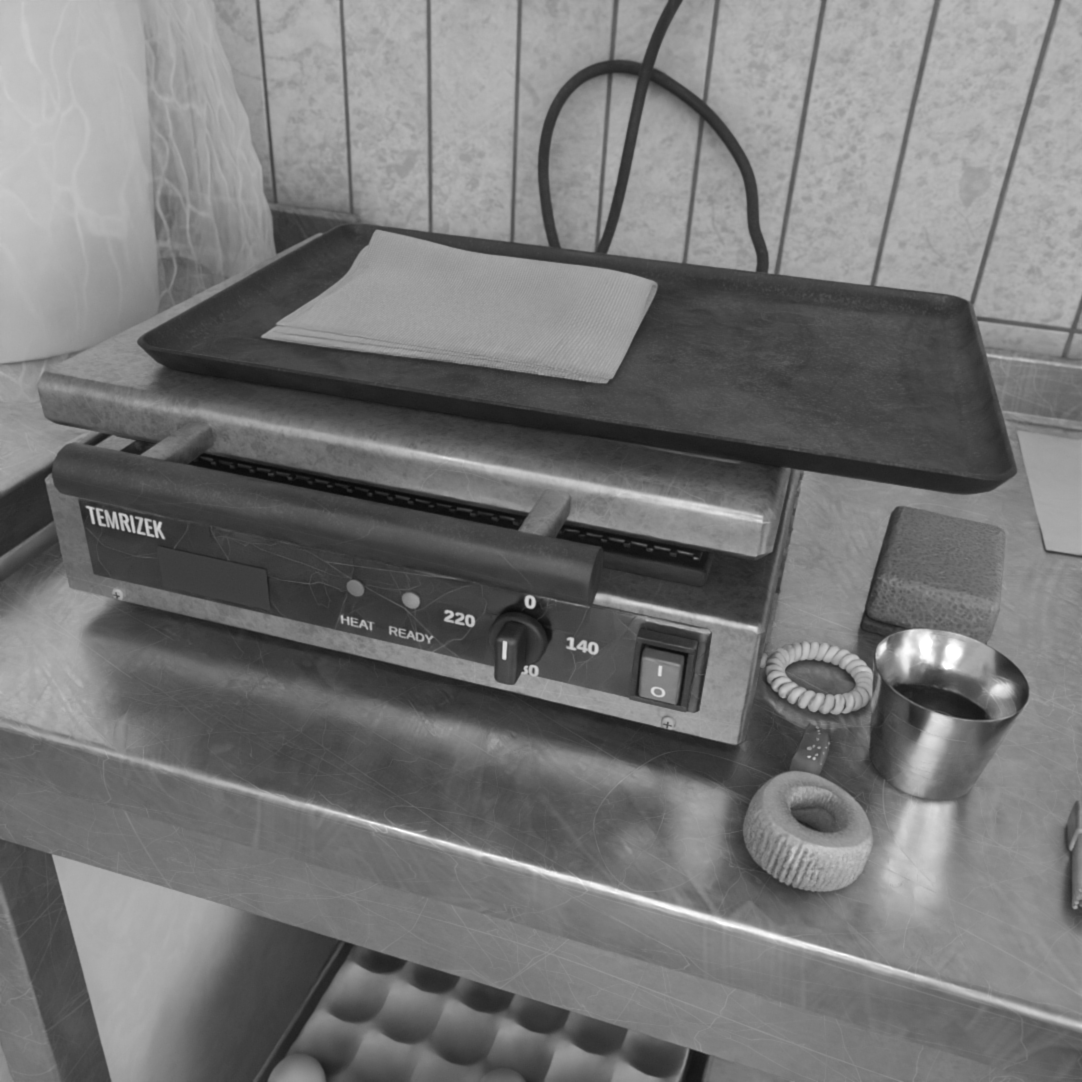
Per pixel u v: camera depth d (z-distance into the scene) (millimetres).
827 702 513
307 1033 855
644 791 466
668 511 426
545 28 833
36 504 617
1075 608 611
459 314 570
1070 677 554
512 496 445
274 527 412
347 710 503
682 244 883
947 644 489
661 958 429
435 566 398
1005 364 829
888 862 439
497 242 677
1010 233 806
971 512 706
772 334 579
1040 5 733
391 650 507
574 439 461
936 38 759
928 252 829
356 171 938
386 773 468
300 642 547
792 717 515
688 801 463
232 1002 1029
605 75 836
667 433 443
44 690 506
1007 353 829
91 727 485
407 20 861
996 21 744
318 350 526
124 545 521
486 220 924
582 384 505
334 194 955
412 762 475
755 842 424
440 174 916
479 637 482
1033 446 798
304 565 493
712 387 509
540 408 454
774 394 505
